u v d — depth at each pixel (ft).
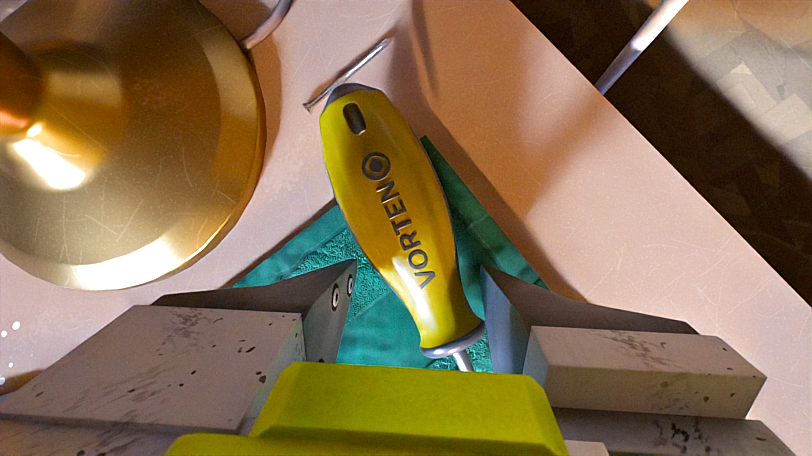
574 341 0.222
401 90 0.510
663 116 0.697
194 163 0.460
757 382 0.198
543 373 0.210
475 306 0.477
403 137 0.391
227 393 0.179
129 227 0.458
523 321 0.254
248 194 0.504
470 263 0.480
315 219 0.509
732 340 0.468
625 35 0.636
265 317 0.239
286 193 0.513
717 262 0.474
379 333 0.482
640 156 0.486
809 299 0.733
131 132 0.437
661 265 0.478
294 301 0.271
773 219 0.664
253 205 0.515
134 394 0.177
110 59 0.439
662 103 0.677
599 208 0.486
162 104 0.448
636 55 0.544
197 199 0.467
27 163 0.408
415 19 0.513
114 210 0.449
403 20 0.514
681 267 0.476
